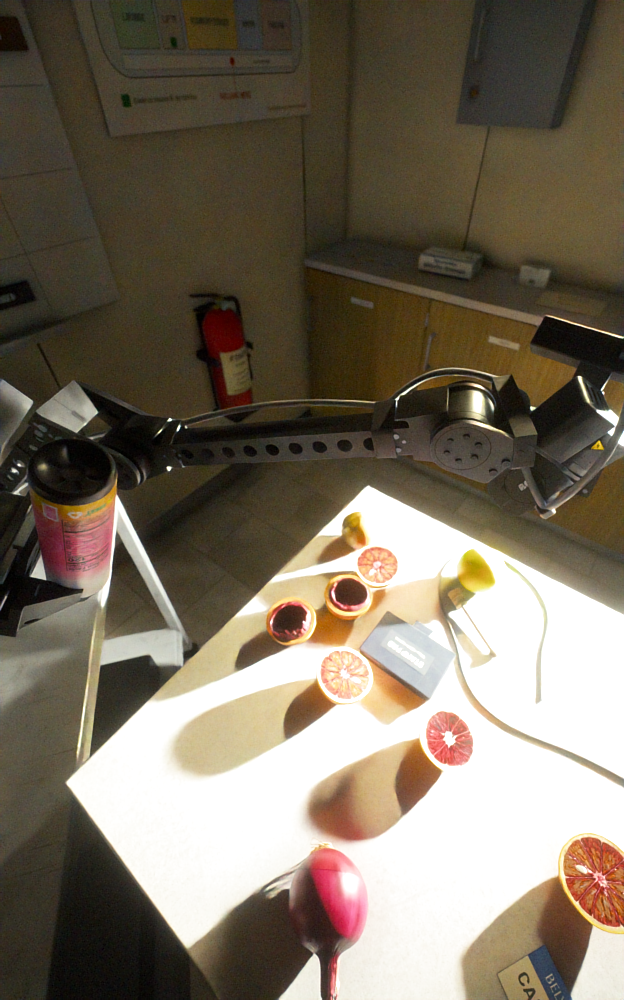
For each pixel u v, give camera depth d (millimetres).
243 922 421
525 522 1993
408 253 1885
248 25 1288
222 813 483
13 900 497
